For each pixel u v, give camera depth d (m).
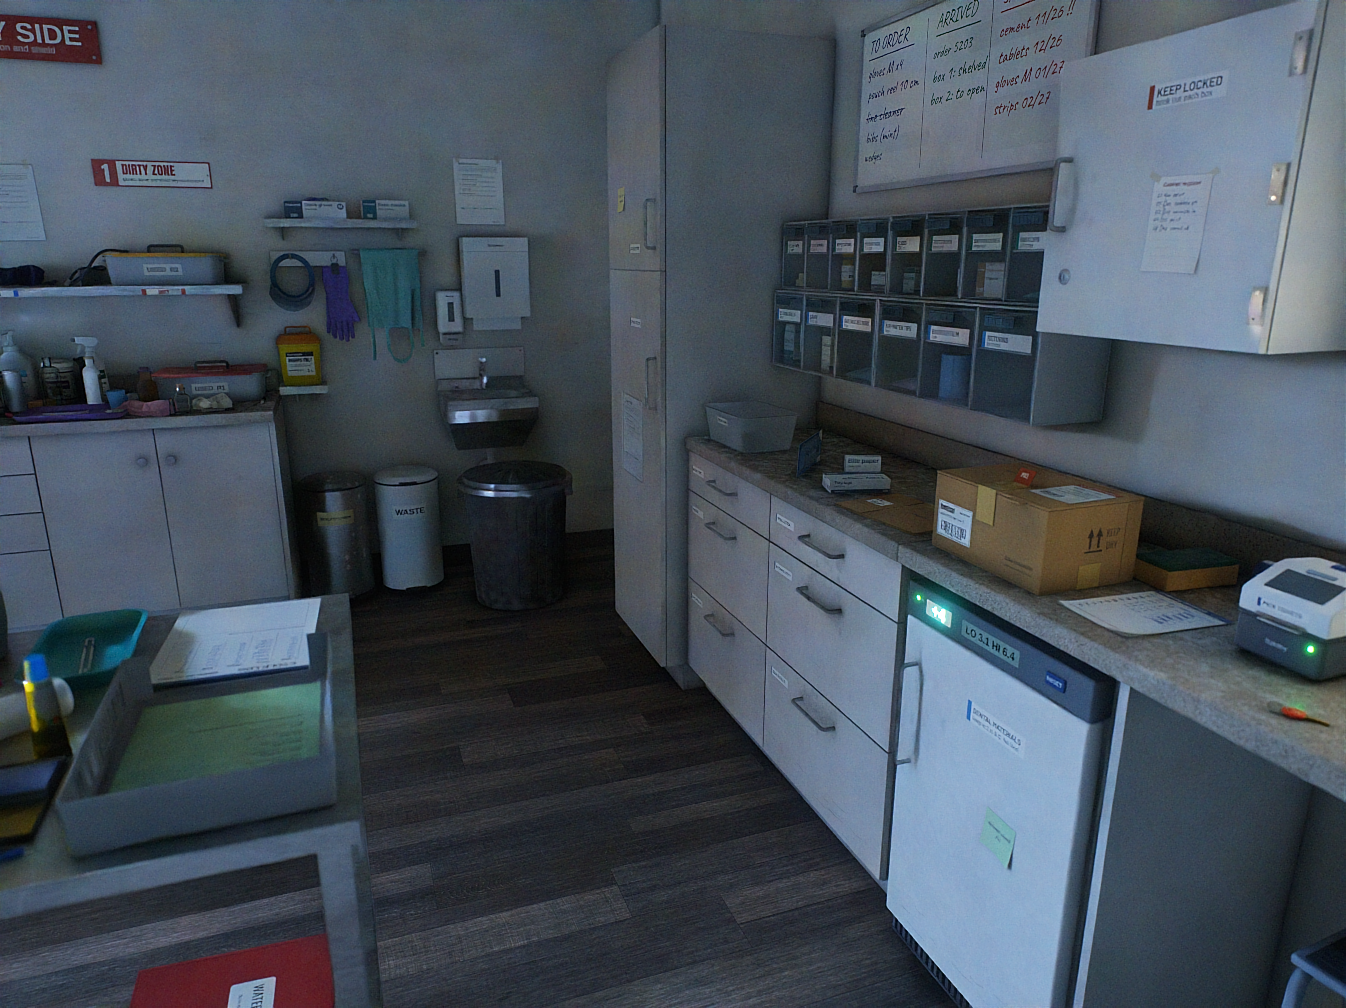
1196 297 1.400
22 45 3.327
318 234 3.836
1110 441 1.891
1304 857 1.573
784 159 2.774
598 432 4.492
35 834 0.910
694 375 2.849
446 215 3.994
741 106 2.686
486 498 3.686
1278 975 1.640
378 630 3.632
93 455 3.240
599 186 4.194
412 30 3.768
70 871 0.855
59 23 3.349
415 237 3.973
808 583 2.203
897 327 2.254
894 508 2.025
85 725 1.122
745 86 2.675
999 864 1.603
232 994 1.479
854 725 2.054
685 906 2.083
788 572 2.300
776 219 2.814
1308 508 1.511
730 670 2.734
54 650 1.322
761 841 2.315
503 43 3.901
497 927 2.019
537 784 2.567
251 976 1.511
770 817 2.414
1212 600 1.498
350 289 3.934
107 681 1.217
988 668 1.582
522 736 2.825
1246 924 1.580
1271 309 1.301
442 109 3.882
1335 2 1.200
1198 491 1.705
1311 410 1.491
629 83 2.833
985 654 1.587
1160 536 1.771
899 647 1.868
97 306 3.624
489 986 1.855
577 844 2.304
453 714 2.962
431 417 4.190
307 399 3.984
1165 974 1.533
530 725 2.892
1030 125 2.009
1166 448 1.763
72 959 1.928
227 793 0.908
